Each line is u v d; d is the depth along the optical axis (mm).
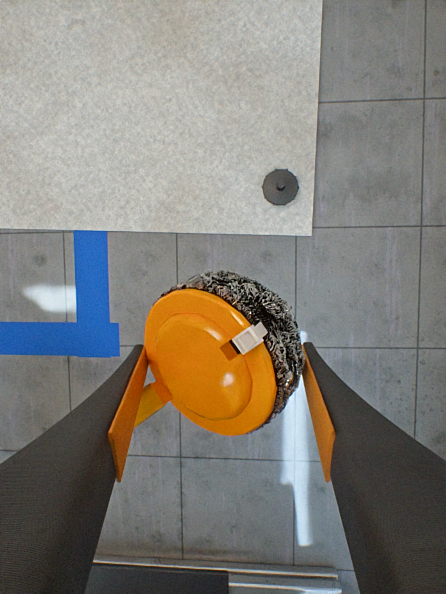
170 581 391
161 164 392
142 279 406
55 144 400
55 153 401
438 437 393
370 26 368
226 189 389
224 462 414
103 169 398
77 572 84
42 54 394
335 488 105
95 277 410
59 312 417
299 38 372
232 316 120
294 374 133
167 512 424
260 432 408
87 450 100
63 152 400
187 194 392
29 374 425
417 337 387
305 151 379
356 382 395
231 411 130
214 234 396
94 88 392
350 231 384
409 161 375
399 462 92
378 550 76
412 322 386
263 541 417
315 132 377
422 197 376
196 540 424
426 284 382
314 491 408
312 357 140
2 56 397
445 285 381
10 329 423
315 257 389
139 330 411
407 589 68
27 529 79
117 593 397
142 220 398
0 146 405
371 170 378
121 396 123
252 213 388
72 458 97
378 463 92
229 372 124
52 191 404
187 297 128
